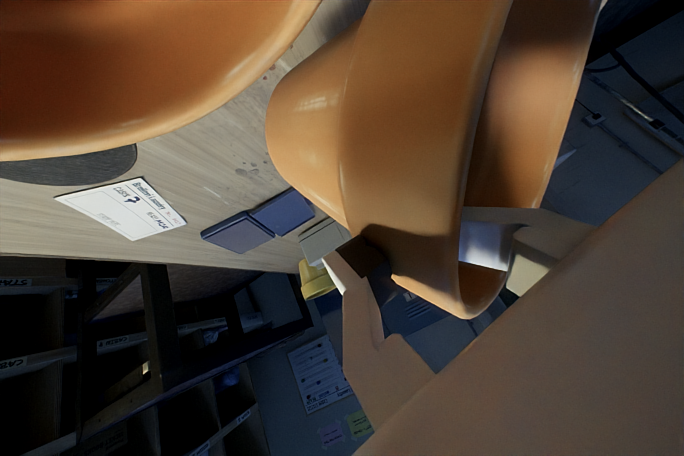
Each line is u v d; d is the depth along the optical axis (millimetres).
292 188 346
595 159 1915
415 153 54
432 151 51
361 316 57
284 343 1291
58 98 58
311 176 110
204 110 61
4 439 1005
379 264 69
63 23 64
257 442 1687
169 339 732
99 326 1473
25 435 980
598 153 1920
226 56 60
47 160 145
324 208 124
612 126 1943
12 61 59
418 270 70
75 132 56
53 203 213
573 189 1903
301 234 498
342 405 1974
